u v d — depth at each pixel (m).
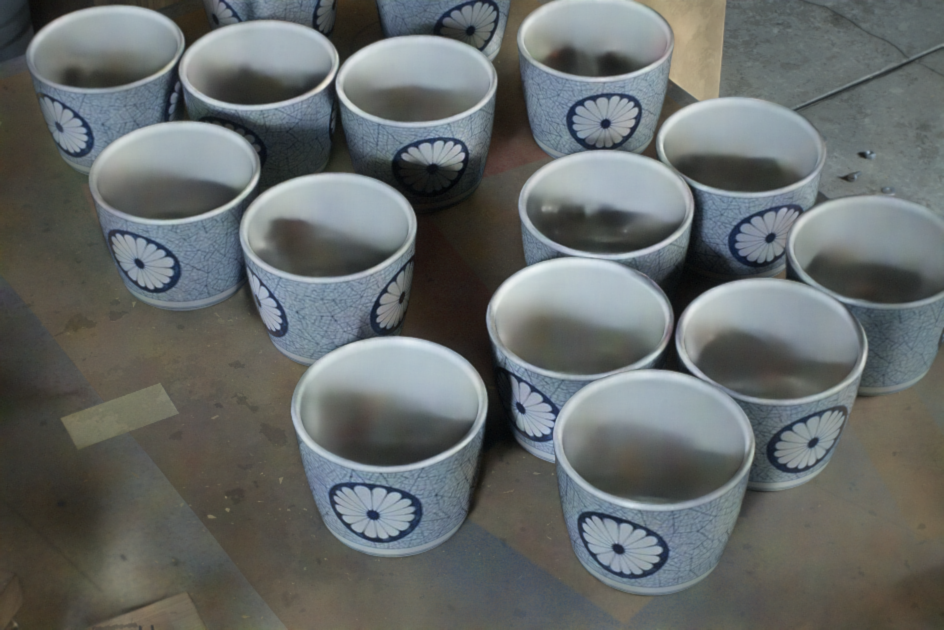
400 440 0.908
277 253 0.982
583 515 0.825
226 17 1.130
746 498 0.893
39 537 0.883
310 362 0.958
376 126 1.012
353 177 0.974
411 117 1.092
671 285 0.958
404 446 0.907
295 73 1.093
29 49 1.063
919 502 0.890
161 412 0.941
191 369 0.965
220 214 0.956
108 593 0.857
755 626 0.837
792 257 0.920
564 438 0.844
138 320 0.993
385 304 0.939
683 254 0.953
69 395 0.953
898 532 0.876
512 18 1.199
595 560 0.842
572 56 1.113
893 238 0.962
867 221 0.961
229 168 1.014
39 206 1.065
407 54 1.071
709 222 0.975
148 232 0.953
